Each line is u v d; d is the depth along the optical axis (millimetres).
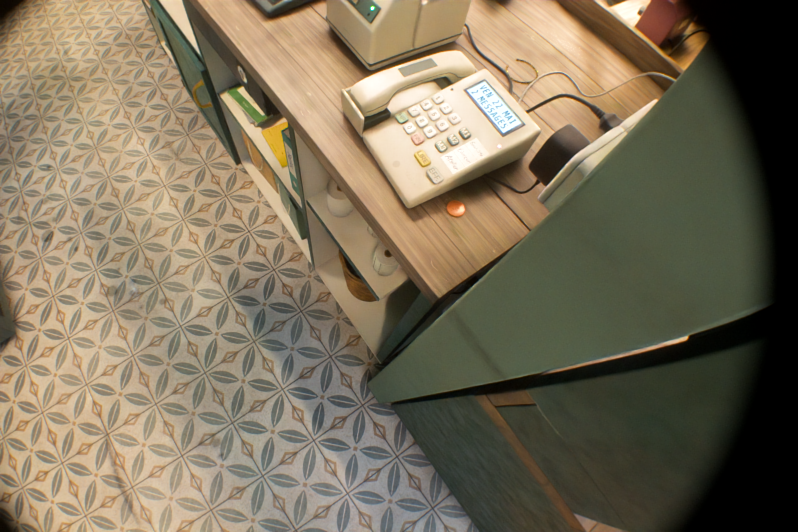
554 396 297
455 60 516
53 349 1293
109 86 1776
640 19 754
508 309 253
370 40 528
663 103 105
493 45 625
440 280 460
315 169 827
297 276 1430
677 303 136
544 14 671
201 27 791
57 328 1322
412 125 502
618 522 301
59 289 1378
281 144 1087
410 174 486
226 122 1286
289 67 586
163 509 1121
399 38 545
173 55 1417
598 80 607
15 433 1173
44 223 1482
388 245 499
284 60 592
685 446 189
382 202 498
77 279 1396
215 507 1133
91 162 1600
